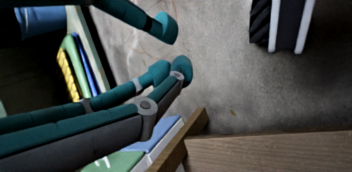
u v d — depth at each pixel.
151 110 0.076
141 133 0.075
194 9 0.516
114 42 0.858
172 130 0.632
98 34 0.940
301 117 0.414
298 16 0.164
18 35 0.851
